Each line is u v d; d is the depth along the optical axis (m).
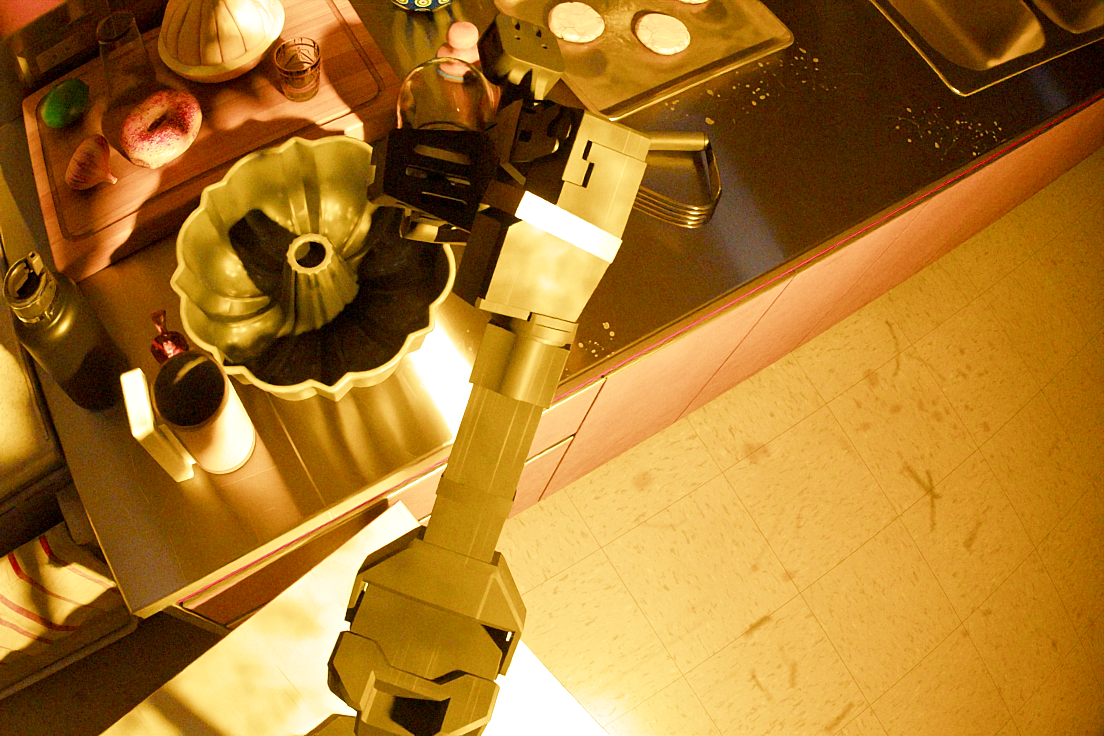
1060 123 1.394
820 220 0.980
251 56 0.849
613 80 1.011
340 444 0.811
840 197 0.998
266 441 0.802
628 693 1.637
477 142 0.539
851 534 1.817
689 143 0.964
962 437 1.943
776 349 1.669
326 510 0.788
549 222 0.439
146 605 0.728
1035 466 1.946
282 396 0.767
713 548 1.767
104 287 0.833
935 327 2.044
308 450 0.804
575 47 1.023
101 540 0.741
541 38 0.540
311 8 0.947
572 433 1.238
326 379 0.823
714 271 0.933
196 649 1.548
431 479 1.008
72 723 1.435
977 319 2.075
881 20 1.141
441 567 0.492
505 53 0.511
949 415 1.959
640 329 0.896
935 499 1.874
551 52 0.537
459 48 0.941
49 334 0.634
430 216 0.544
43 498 0.846
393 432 0.822
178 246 0.757
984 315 2.084
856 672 1.705
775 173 0.995
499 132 0.494
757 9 1.087
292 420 0.813
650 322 0.900
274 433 0.805
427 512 1.160
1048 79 1.179
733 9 1.091
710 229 0.952
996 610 1.793
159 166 0.835
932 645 1.745
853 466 1.876
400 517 0.922
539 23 1.031
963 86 1.117
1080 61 1.229
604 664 1.653
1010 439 1.962
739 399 1.896
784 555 1.781
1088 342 2.119
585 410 1.150
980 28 1.385
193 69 0.835
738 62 1.031
